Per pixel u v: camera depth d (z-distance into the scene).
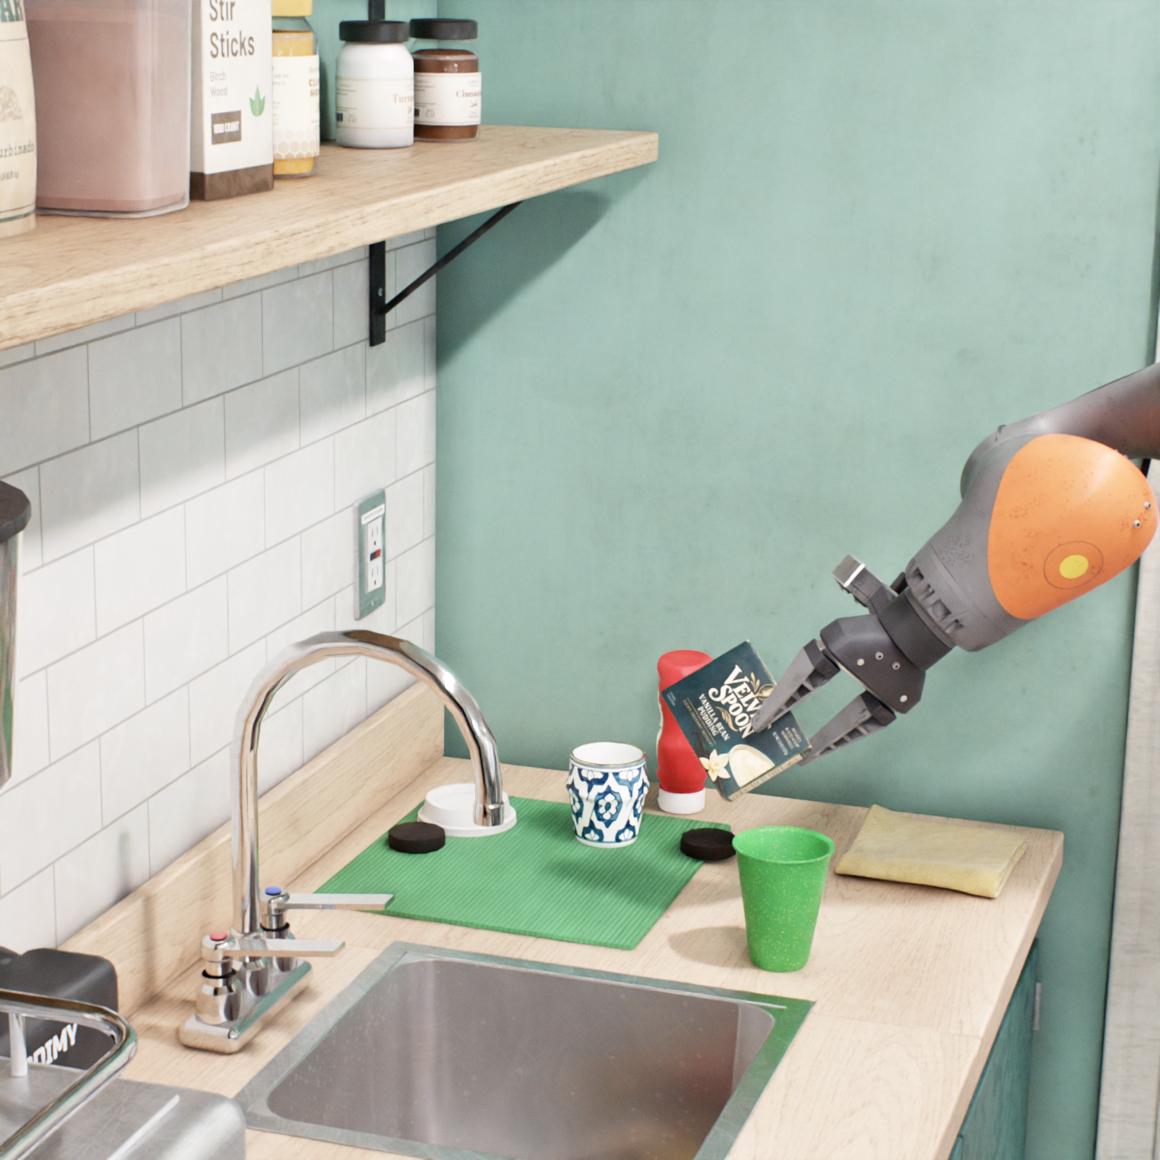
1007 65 2.319
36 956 1.280
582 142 2.263
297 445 2.251
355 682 2.434
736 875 2.318
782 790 2.553
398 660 1.880
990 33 2.317
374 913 2.214
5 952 1.290
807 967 2.116
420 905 2.221
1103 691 2.428
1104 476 2.021
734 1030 2.049
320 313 2.272
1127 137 2.302
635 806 2.360
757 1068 1.922
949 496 2.430
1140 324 2.337
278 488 2.220
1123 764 2.439
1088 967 2.498
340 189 1.832
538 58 2.454
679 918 2.215
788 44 2.376
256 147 1.793
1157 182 2.303
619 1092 2.090
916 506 2.442
